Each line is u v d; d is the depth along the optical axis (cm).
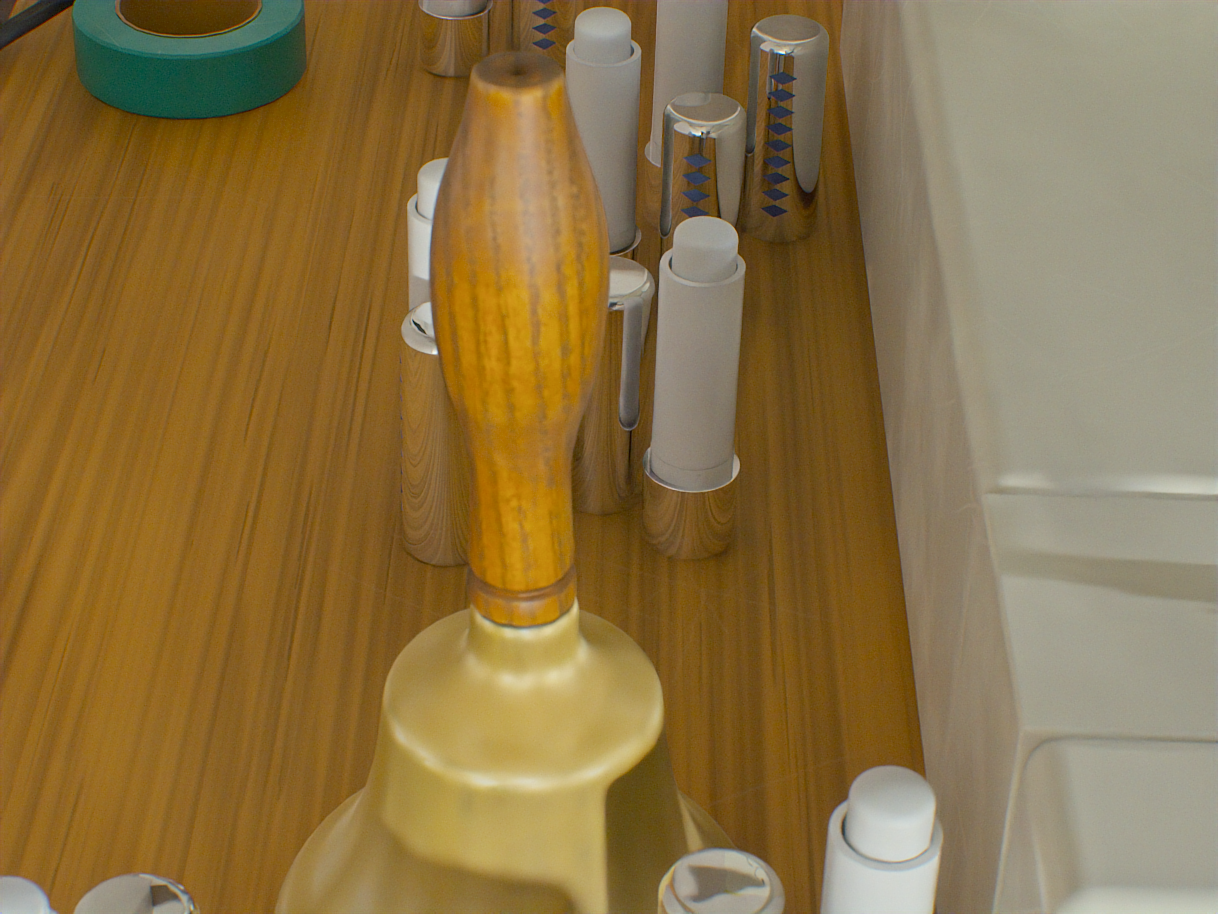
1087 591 39.7
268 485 55.6
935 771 46.1
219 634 51.6
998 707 39.2
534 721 41.0
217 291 61.8
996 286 46.5
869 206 61.2
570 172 36.6
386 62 71.4
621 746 41.3
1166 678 38.1
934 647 46.8
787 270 63.3
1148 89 52.7
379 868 42.7
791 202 63.7
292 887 45.0
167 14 71.7
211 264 62.7
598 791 41.1
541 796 40.8
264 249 63.4
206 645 51.3
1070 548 40.6
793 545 54.5
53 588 52.6
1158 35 54.7
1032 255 47.4
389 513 55.0
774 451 57.2
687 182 58.9
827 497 55.9
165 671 50.7
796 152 63.0
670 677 51.0
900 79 55.5
